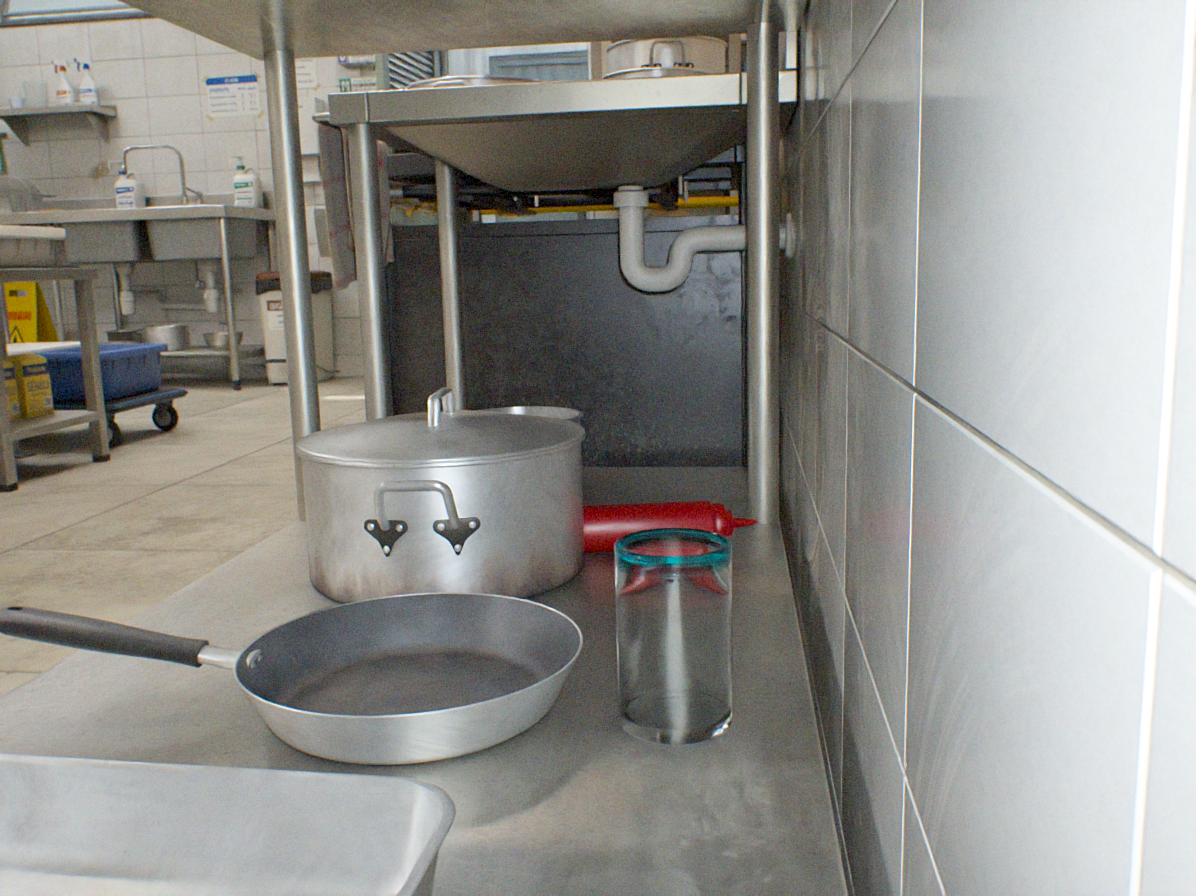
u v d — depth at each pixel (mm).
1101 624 251
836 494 897
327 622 887
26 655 1605
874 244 649
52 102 5690
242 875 576
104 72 5624
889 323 589
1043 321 297
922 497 489
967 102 390
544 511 1057
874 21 641
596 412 1994
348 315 5684
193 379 5834
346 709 794
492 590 1031
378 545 1018
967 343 393
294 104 1333
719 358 1948
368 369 1466
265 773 578
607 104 1353
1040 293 300
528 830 623
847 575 813
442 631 916
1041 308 299
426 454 1009
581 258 1948
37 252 3001
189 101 5593
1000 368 345
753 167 1267
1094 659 256
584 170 1515
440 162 1832
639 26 1235
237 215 5162
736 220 1905
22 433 2901
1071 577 273
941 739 446
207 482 2915
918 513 500
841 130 840
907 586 533
